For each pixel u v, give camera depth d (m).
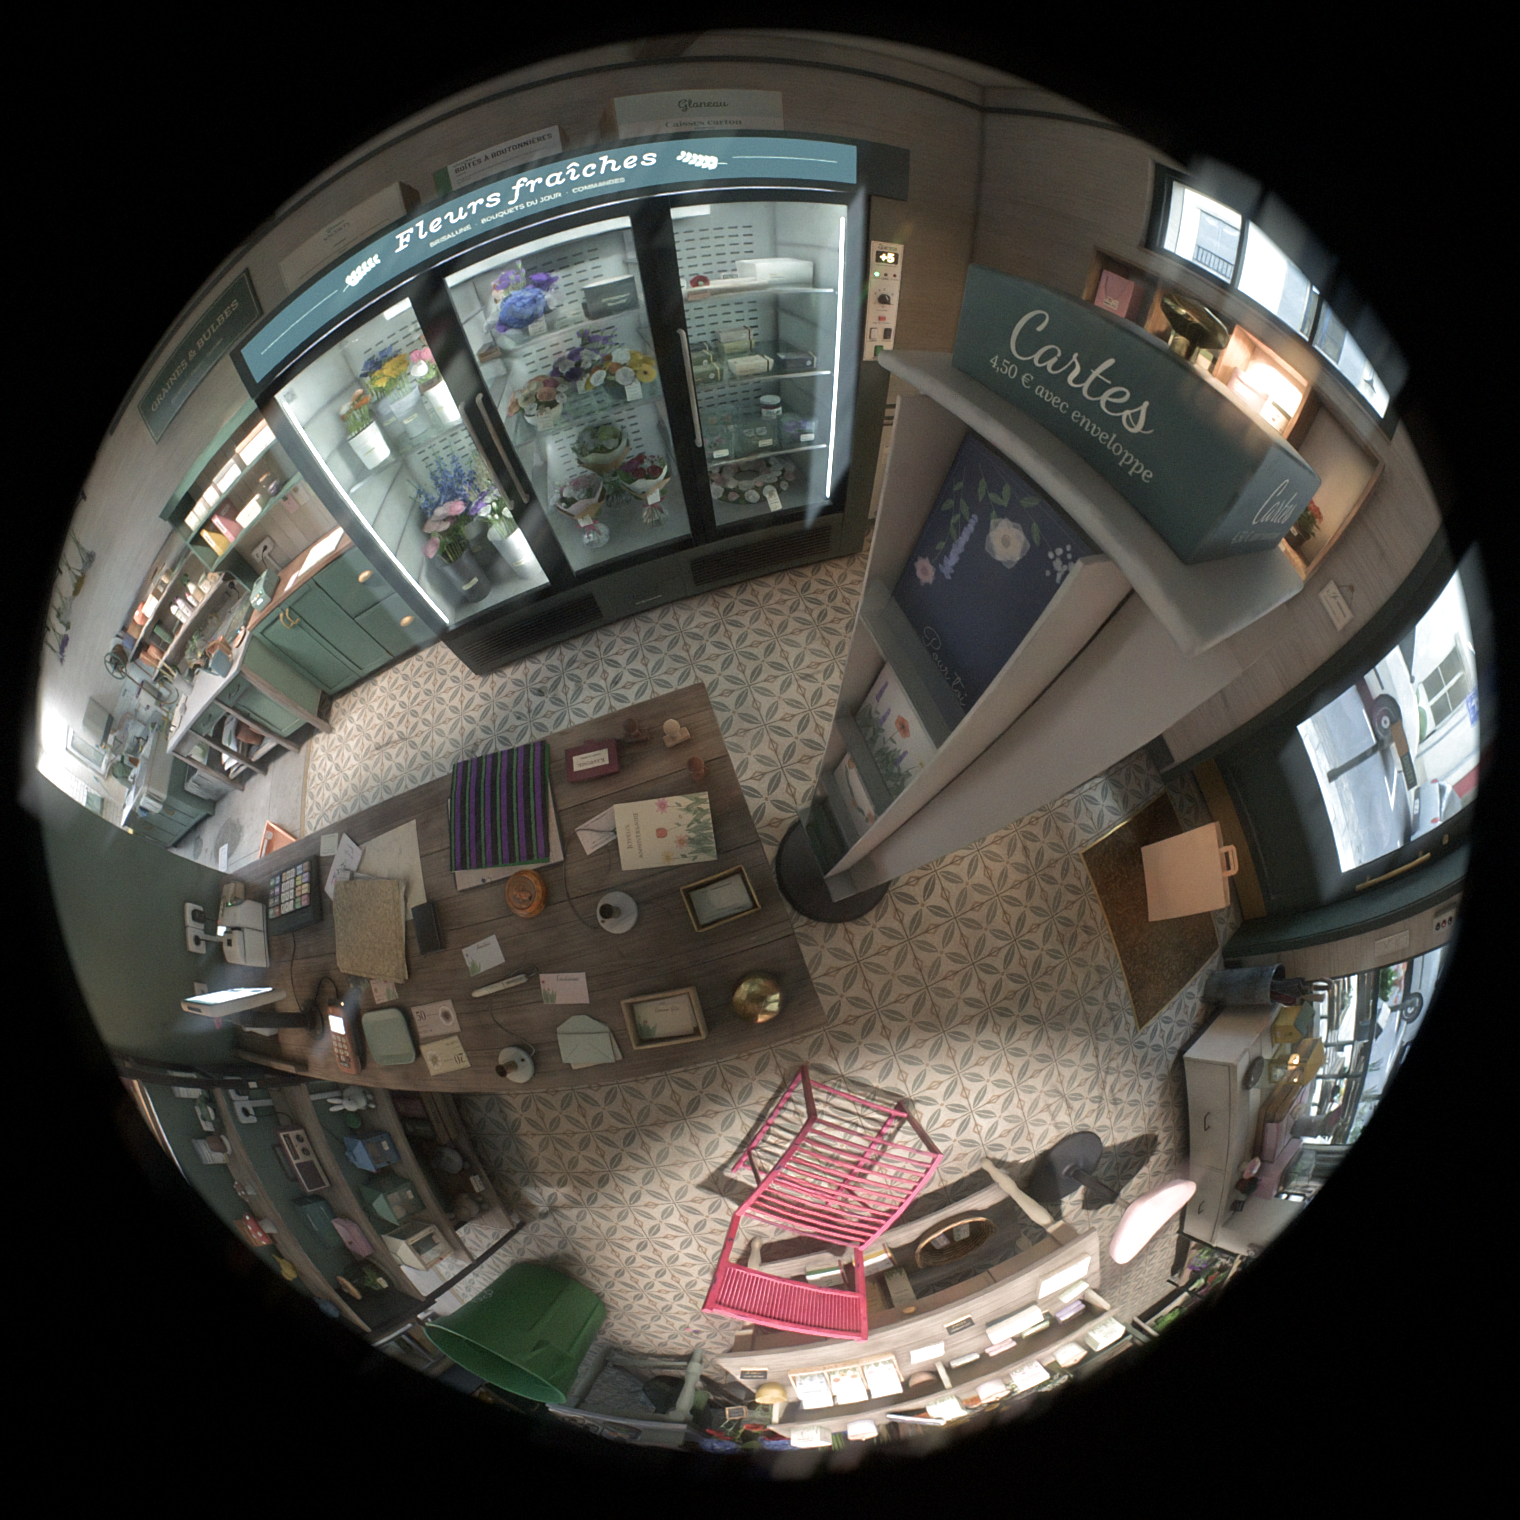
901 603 0.309
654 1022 0.598
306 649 1.615
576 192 0.400
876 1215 0.747
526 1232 0.895
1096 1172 0.878
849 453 1.577
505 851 0.729
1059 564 0.172
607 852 0.732
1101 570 0.127
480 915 0.686
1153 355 0.068
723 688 1.912
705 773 0.769
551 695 1.946
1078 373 0.106
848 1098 1.128
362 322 0.446
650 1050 0.593
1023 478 0.182
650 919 0.684
